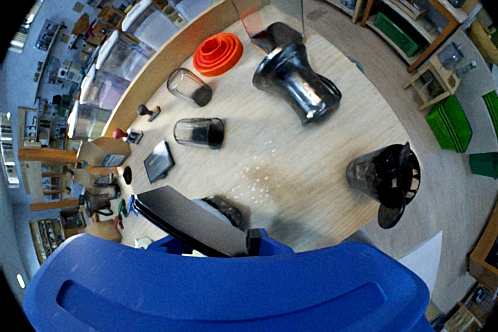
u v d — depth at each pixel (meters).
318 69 0.281
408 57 0.758
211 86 0.345
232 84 0.331
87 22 0.473
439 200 0.775
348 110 0.268
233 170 0.327
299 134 0.294
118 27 0.776
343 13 0.989
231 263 0.066
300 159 0.293
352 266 0.064
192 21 0.268
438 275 0.658
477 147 0.416
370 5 0.635
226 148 0.332
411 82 0.750
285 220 0.299
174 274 0.051
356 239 0.535
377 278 0.051
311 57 0.284
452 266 0.581
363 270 0.059
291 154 0.297
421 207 0.845
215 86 0.342
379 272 0.054
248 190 0.319
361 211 0.260
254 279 0.057
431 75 0.650
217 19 0.297
